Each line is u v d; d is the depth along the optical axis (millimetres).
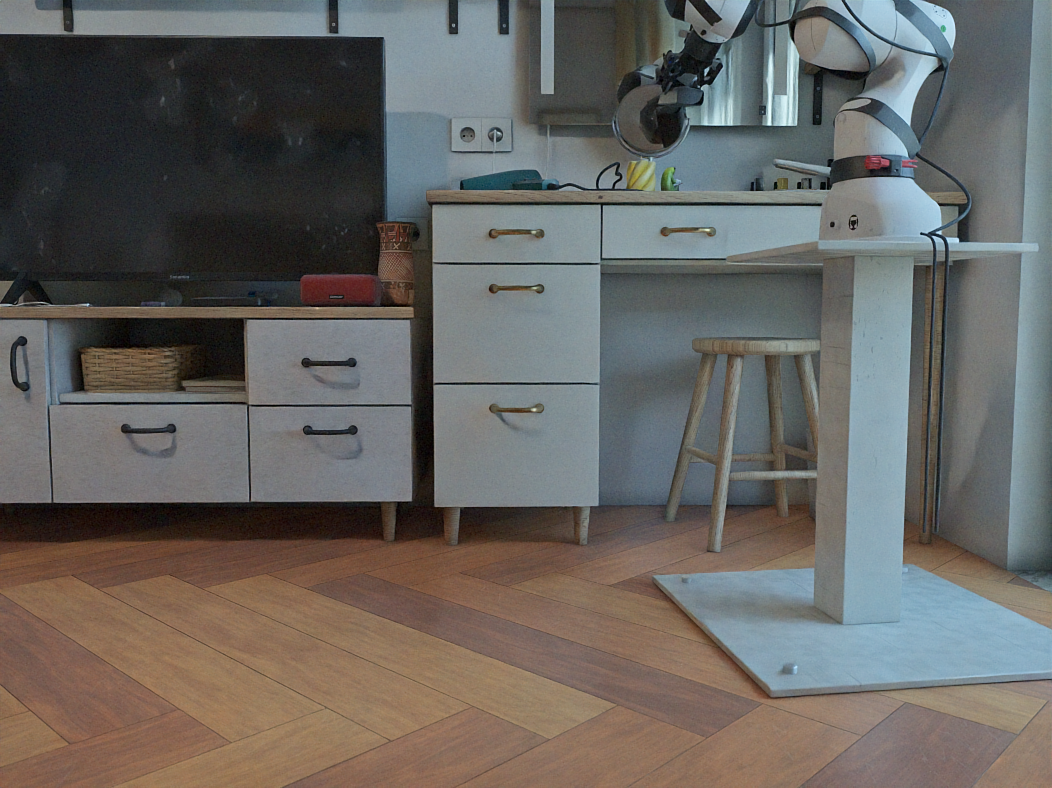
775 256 1412
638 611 1547
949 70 2024
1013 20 1771
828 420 1477
